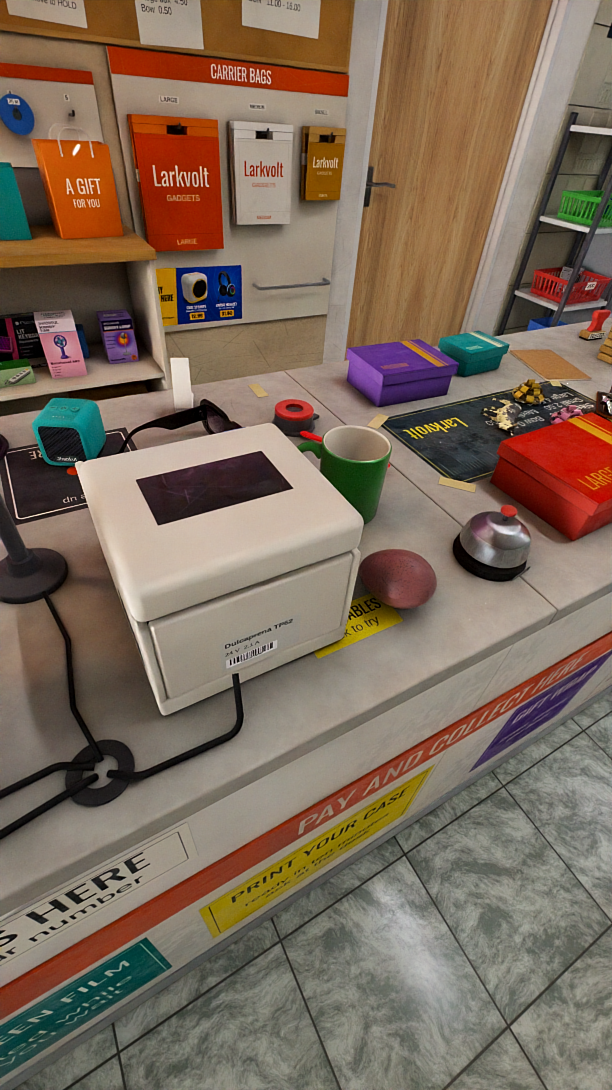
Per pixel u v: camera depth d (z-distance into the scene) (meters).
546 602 0.509
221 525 0.329
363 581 0.479
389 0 1.818
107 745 0.364
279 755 0.373
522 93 2.295
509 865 1.137
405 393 0.812
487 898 1.086
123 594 0.305
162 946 0.675
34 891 0.311
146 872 0.449
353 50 1.799
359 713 0.403
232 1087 0.854
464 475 0.674
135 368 1.835
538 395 0.843
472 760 0.980
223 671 0.381
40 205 1.634
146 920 0.538
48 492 0.582
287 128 1.782
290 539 0.325
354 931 1.026
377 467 0.517
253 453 0.395
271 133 1.795
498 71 2.177
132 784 0.348
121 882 0.433
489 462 0.704
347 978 0.971
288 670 0.427
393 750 0.614
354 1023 0.924
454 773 0.972
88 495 0.353
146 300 1.740
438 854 1.144
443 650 0.454
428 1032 0.922
